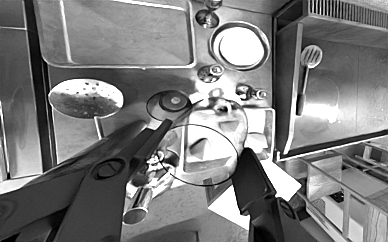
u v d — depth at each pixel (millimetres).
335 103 489
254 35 350
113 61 272
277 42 401
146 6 285
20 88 232
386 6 394
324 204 1346
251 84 375
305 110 444
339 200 1286
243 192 75
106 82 270
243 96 353
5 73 226
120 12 271
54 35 228
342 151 1842
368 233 676
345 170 1737
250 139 356
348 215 750
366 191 1392
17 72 230
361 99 536
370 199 672
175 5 294
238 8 348
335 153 1134
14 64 229
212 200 509
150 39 291
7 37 225
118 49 273
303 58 420
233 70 336
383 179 1684
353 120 526
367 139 571
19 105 233
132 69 283
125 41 277
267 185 68
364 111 546
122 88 279
